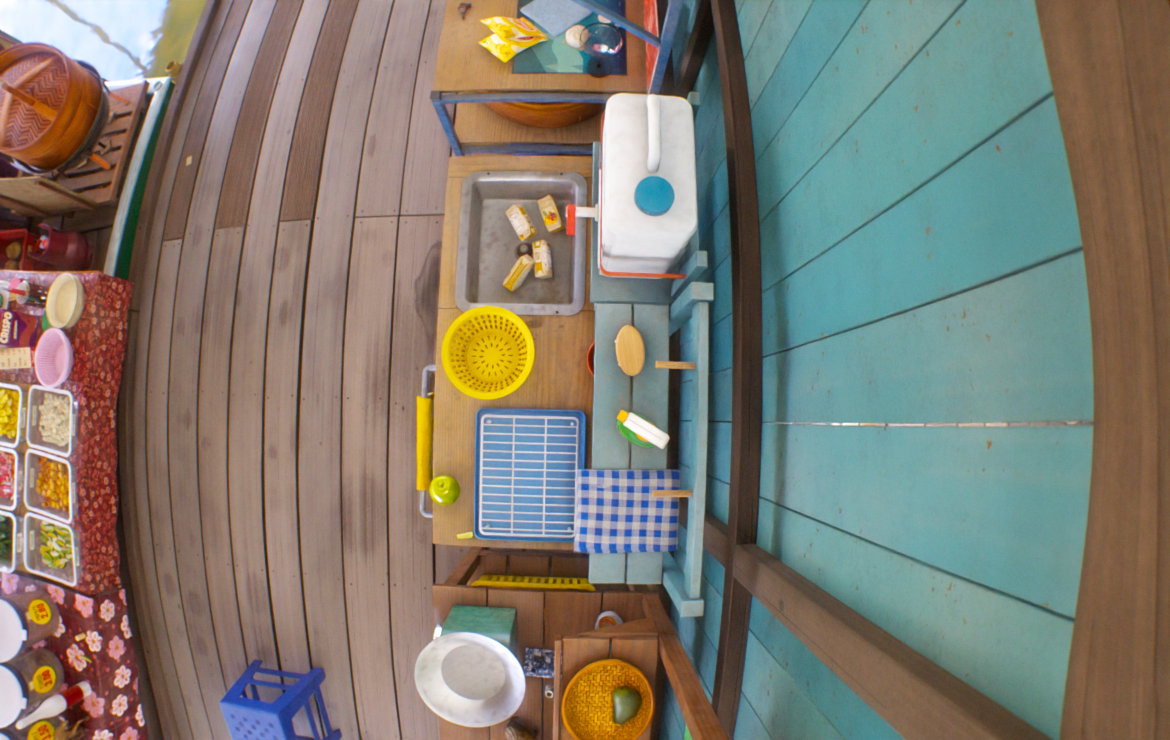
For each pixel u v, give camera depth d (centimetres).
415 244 239.9
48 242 206.5
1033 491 36.7
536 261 169.7
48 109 174.9
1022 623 34.5
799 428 97.8
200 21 242.8
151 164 237.7
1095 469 25.4
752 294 120.4
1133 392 22.8
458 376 153.0
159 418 235.9
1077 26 24.9
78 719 181.7
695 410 105.2
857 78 68.3
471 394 151.0
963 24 40.2
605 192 107.8
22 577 185.4
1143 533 21.6
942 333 54.2
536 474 158.8
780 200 107.3
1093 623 23.9
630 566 122.5
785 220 104.7
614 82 154.9
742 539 117.7
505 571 203.2
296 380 237.1
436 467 159.3
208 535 233.2
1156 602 20.7
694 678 98.8
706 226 173.6
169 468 235.8
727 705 115.7
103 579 197.5
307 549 233.0
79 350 192.2
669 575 118.6
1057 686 29.1
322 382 236.8
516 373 156.4
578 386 160.4
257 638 230.7
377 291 238.7
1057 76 26.6
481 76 155.0
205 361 237.3
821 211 87.3
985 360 46.0
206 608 231.3
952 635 45.6
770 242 114.1
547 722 153.4
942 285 53.8
